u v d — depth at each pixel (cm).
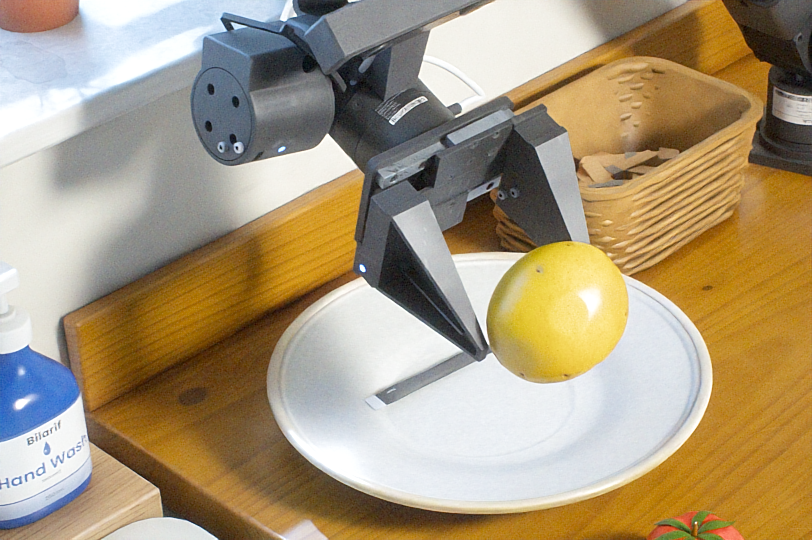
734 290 142.7
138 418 132.6
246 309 140.2
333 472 120.7
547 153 116.3
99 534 123.9
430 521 122.5
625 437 124.1
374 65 116.5
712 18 167.6
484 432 127.3
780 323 139.0
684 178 142.7
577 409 128.9
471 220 152.1
